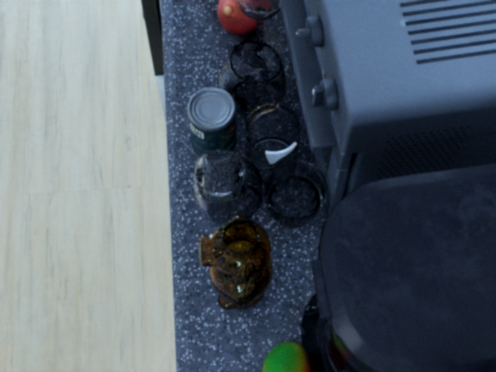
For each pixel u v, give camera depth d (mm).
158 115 2324
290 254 1193
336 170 1068
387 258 841
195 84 1304
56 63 2390
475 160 1094
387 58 965
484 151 1073
